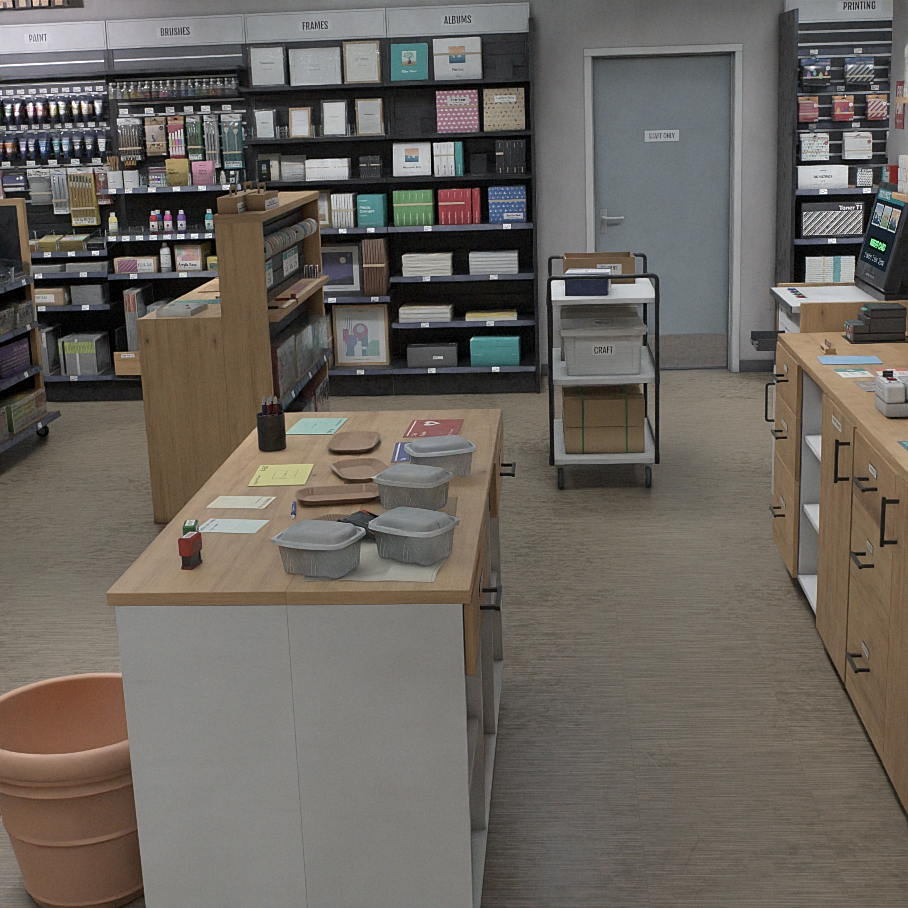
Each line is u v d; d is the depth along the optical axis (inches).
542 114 353.87
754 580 209.83
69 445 310.93
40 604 210.18
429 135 342.55
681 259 364.78
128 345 352.93
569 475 271.80
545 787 149.00
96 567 226.52
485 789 140.05
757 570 214.17
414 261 347.00
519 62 348.52
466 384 349.94
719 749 156.17
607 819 141.89
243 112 356.10
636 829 139.73
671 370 371.36
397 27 348.10
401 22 347.74
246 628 106.57
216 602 106.23
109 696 138.11
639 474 270.75
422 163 345.29
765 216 356.18
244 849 111.18
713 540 229.29
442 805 109.05
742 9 344.44
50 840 124.36
